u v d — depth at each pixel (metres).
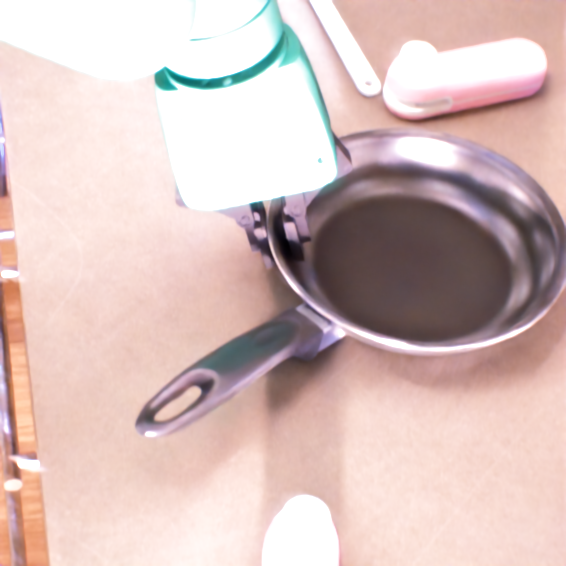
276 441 0.920
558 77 1.186
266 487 0.896
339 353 0.972
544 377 0.973
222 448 0.913
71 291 0.988
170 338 0.968
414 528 0.885
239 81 0.867
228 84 0.867
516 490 0.910
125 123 1.105
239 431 0.922
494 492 0.908
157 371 0.949
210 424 0.924
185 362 0.956
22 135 1.087
